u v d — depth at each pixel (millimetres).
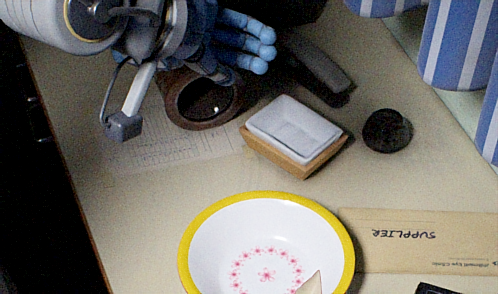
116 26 621
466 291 1134
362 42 1434
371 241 1167
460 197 1238
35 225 2090
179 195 1190
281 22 1423
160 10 653
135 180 1199
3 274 935
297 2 1406
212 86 1291
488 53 1001
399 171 1258
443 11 966
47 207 2128
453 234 1189
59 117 1260
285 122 1265
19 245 2049
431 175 1259
